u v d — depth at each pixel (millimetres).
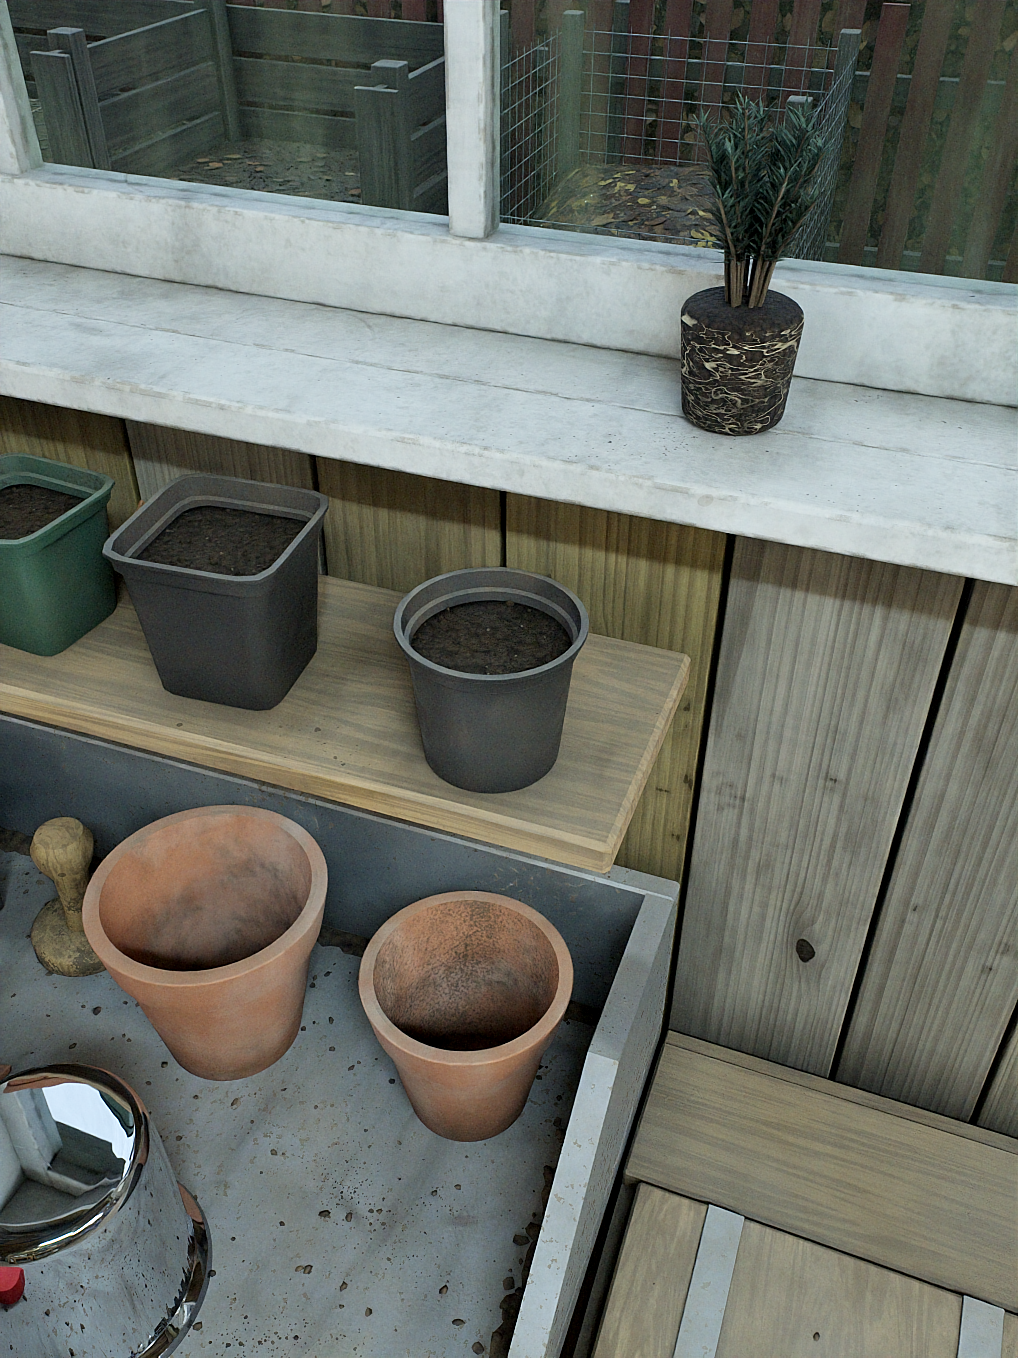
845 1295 721
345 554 748
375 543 735
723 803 757
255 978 722
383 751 607
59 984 875
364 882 869
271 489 637
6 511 659
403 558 734
